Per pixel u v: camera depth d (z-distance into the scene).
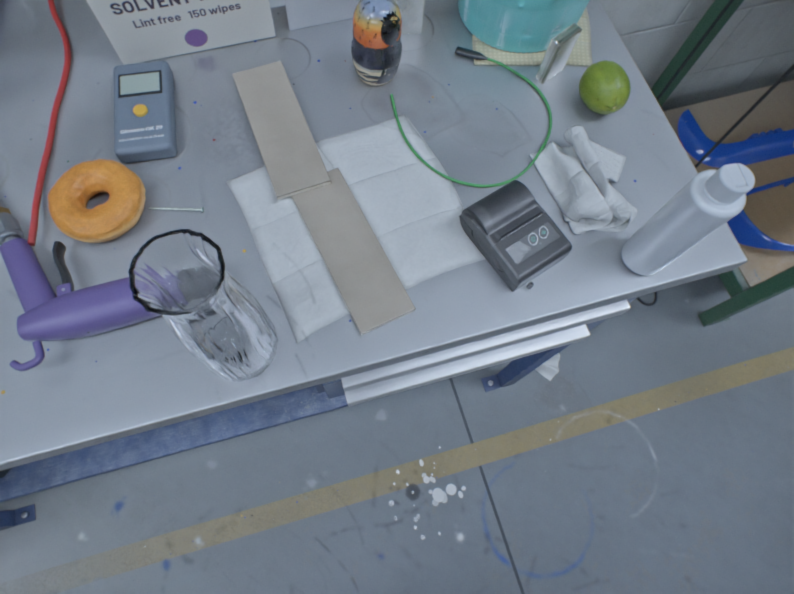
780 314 1.555
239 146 0.646
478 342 0.652
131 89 0.639
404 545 1.315
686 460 1.403
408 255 0.601
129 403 0.537
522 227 0.575
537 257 0.566
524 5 0.631
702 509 1.362
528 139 0.661
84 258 0.590
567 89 0.690
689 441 1.421
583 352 1.499
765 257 1.390
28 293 0.541
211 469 1.365
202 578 1.277
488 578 1.294
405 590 1.280
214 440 1.198
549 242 0.572
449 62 0.700
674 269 0.605
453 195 0.630
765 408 1.457
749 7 1.360
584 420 1.433
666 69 1.419
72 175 0.585
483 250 0.594
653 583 1.300
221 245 0.600
